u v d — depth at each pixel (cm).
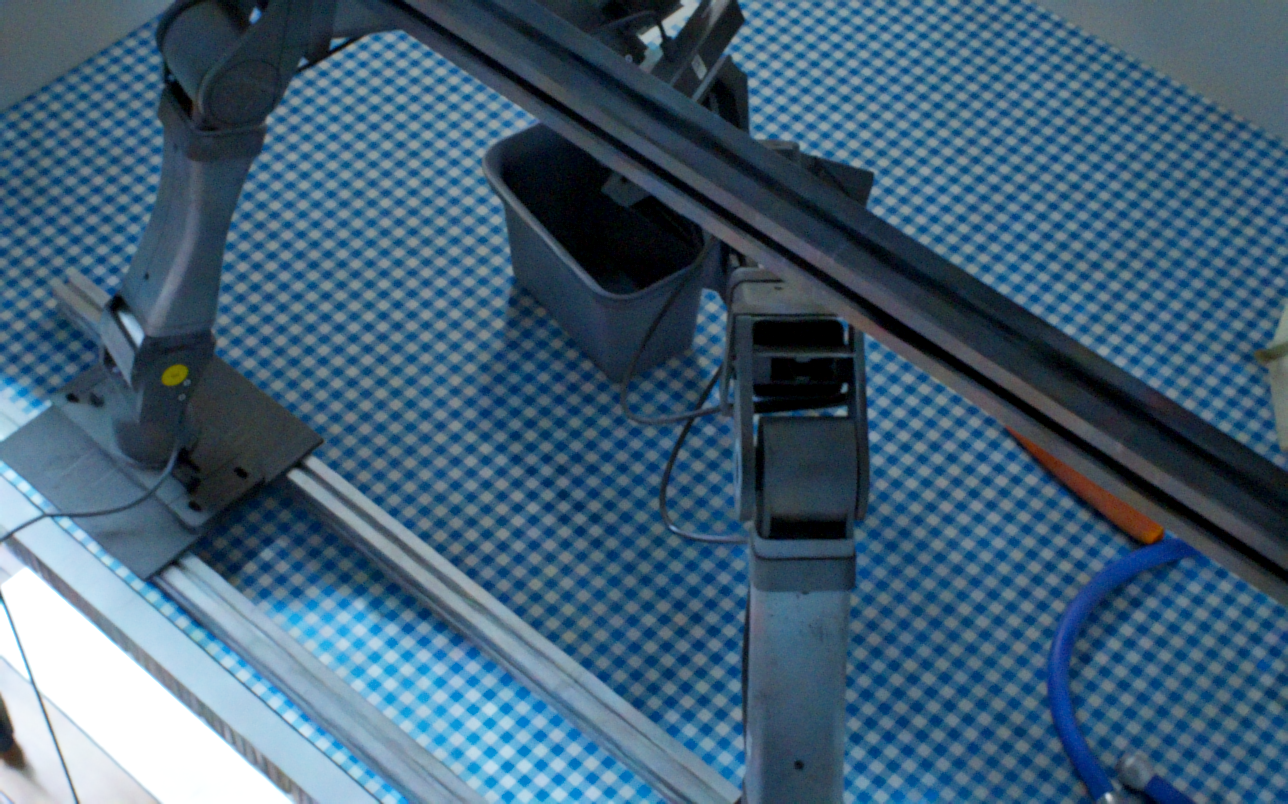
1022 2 217.1
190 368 164.4
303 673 162.2
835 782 136.2
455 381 183.8
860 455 128.9
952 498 177.4
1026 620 170.0
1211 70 206.4
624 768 160.7
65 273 190.4
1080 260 194.8
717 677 165.9
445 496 176.1
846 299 82.4
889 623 169.5
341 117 203.9
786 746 135.7
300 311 188.3
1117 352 187.9
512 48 88.1
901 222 197.2
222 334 186.4
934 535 175.0
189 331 162.3
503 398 182.8
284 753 161.0
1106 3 210.6
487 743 161.7
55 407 175.3
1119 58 212.2
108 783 251.9
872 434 181.4
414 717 162.9
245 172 154.0
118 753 228.5
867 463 128.8
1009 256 194.8
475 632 165.2
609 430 180.9
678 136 85.1
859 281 80.9
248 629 164.5
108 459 173.0
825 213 83.1
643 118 85.7
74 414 174.5
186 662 165.8
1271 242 196.9
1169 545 172.8
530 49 88.1
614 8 167.5
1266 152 204.3
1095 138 204.9
